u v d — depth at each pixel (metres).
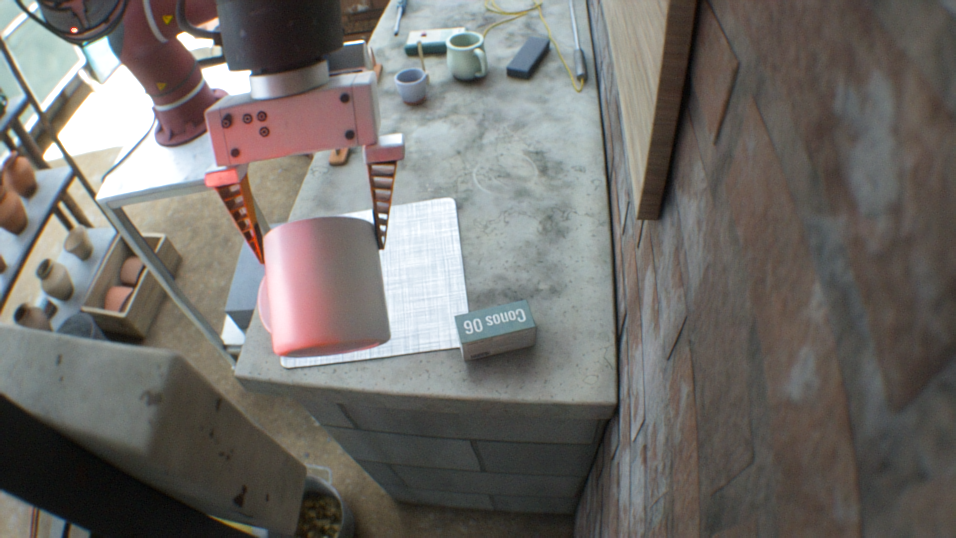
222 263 2.040
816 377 0.169
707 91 0.314
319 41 0.300
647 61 0.397
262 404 1.666
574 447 0.907
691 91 0.366
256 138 0.331
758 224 0.237
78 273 1.900
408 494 1.353
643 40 0.409
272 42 0.285
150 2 0.770
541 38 1.180
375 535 1.400
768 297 0.223
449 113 1.072
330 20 0.302
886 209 0.125
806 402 0.175
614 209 0.851
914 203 0.109
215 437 0.225
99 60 3.130
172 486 0.223
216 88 1.172
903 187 0.115
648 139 0.410
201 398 0.215
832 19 0.143
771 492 0.198
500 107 1.070
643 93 0.424
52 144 2.893
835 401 0.152
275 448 0.284
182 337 1.845
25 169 1.569
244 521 0.284
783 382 0.199
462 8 1.356
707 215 0.327
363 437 0.976
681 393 0.374
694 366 0.353
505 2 1.359
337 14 0.309
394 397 0.739
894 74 0.112
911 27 0.101
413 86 1.054
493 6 1.349
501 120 1.045
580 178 0.934
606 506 0.748
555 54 1.178
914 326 0.110
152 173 1.021
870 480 0.124
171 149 1.063
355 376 0.748
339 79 0.344
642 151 0.440
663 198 0.467
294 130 0.332
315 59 0.326
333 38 0.310
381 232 0.402
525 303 0.736
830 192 0.162
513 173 0.954
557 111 1.049
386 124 1.070
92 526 0.196
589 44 1.198
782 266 0.208
